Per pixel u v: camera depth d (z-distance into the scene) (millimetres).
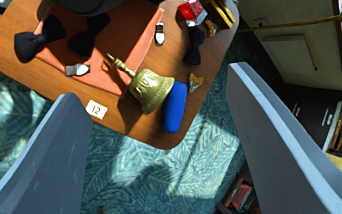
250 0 1216
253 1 1206
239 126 64
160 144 540
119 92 452
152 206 1496
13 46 309
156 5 460
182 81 541
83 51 376
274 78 2116
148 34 463
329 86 1510
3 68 305
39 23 329
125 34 434
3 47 299
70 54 377
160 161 1449
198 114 1564
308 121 1615
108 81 433
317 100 1618
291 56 1403
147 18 454
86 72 400
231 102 70
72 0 273
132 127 486
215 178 1868
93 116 428
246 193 1813
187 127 580
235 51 1681
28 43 310
